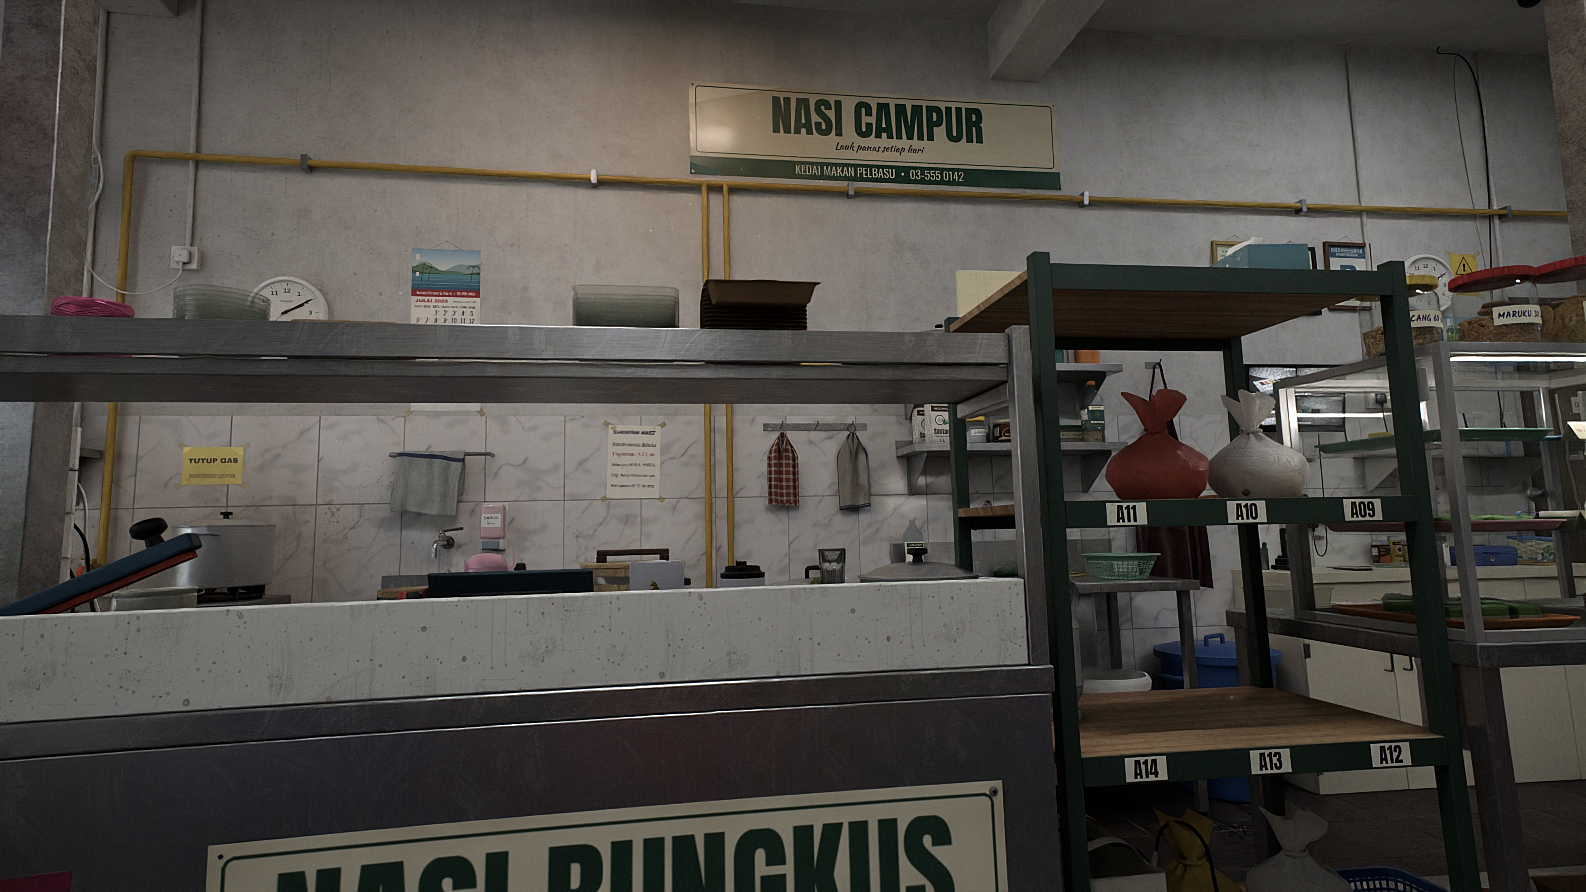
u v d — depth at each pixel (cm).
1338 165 404.8
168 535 306.1
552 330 120.7
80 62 170.1
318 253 325.9
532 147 344.0
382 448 321.0
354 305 325.6
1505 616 152.3
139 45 324.9
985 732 121.9
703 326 134.8
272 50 332.4
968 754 121.2
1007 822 120.9
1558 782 338.6
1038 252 138.0
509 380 122.8
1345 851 269.3
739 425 343.9
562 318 337.6
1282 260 152.6
